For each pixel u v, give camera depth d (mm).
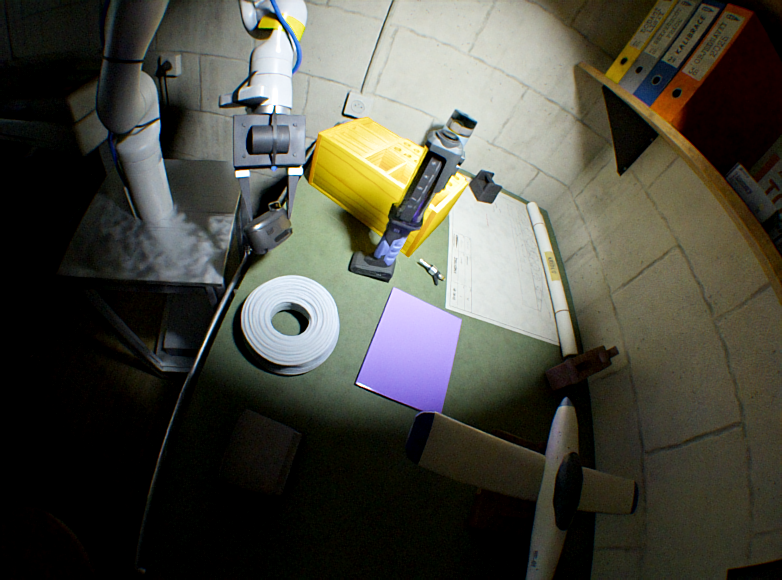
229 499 343
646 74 385
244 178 418
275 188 1264
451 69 768
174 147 1099
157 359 932
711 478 278
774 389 219
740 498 197
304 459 416
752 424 242
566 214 1004
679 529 282
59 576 176
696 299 450
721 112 272
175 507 304
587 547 437
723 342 361
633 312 626
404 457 467
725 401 318
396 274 675
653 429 461
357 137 678
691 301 463
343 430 462
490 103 836
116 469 781
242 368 460
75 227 1199
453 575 364
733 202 220
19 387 692
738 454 246
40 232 1072
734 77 208
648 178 642
